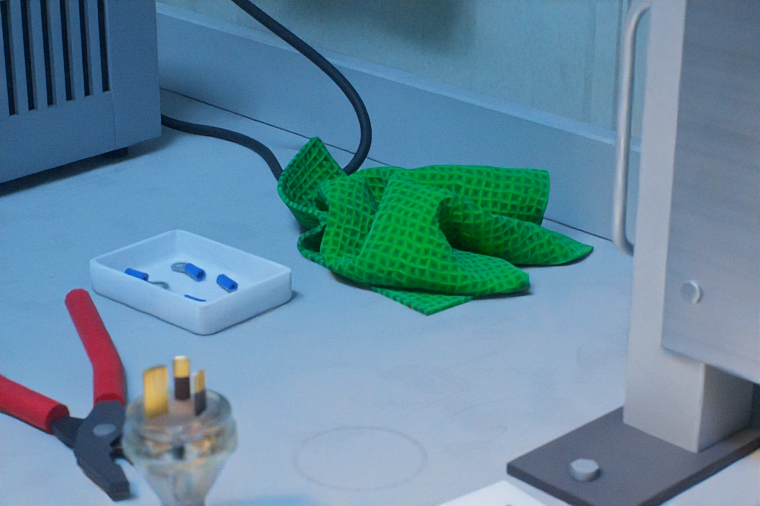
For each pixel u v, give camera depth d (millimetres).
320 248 887
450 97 1006
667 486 673
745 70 627
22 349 805
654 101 667
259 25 1153
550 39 961
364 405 752
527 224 899
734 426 716
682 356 691
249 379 776
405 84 1032
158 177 1042
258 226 963
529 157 971
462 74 1021
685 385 694
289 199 952
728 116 638
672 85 659
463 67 1019
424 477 691
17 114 996
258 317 842
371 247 864
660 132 669
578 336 823
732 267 655
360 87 1064
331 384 772
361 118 995
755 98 627
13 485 683
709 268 664
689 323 678
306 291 874
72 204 996
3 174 999
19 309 850
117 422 714
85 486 683
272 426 733
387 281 864
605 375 782
